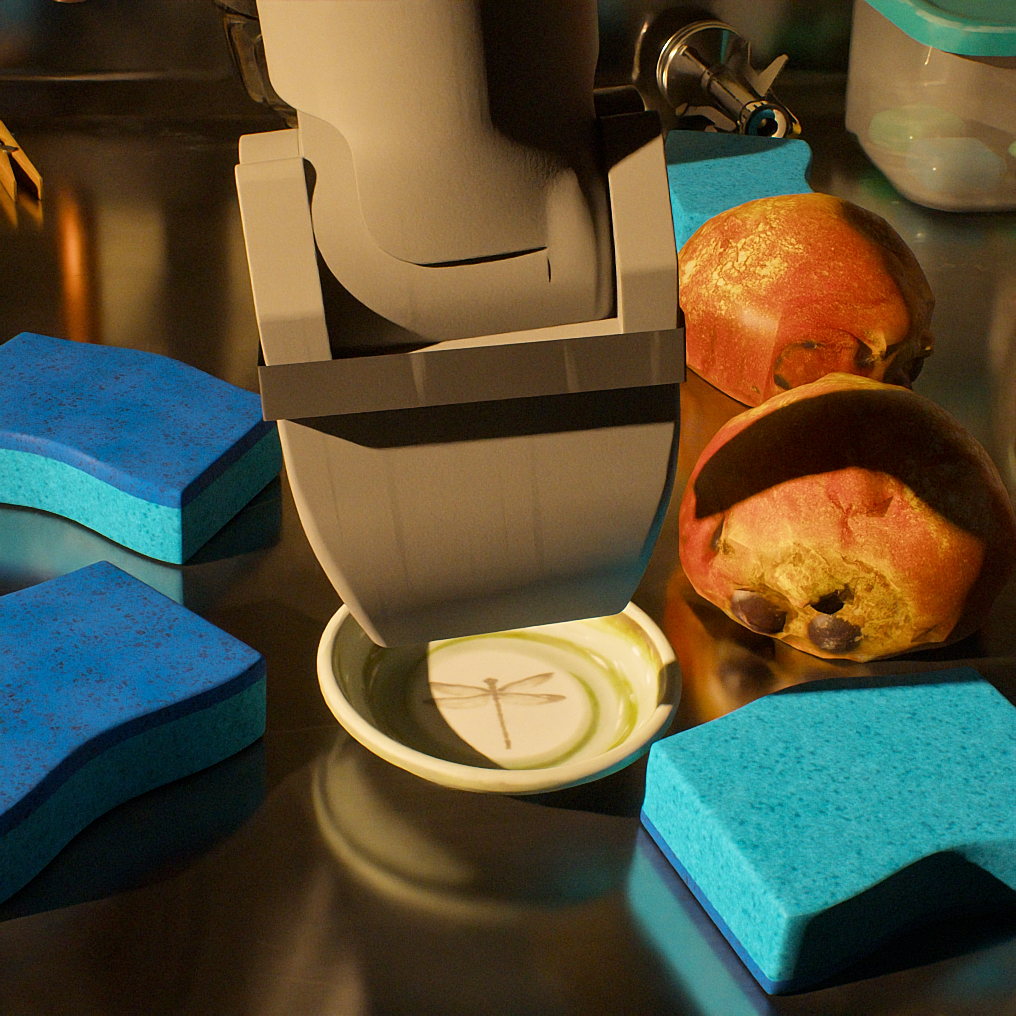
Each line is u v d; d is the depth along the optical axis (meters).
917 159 0.838
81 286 0.700
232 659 0.464
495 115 0.332
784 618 0.526
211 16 0.855
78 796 0.437
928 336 0.652
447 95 0.327
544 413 0.369
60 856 0.438
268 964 0.413
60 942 0.414
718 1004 0.413
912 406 0.533
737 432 0.545
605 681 0.496
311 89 0.335
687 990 0.416
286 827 0.452
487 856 0.448
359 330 0.356
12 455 0.555
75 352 0.598
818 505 0.514
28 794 0.417
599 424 0.372
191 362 0.655
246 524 0.567
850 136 0.910
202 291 0.704
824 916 0.406
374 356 0.352
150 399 0.575
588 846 0.454
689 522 0.543
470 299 0.354
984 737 0.460
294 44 0.331
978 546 0.517
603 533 0.392
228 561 0.549
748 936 0.417
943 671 0.483
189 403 0.574
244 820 0.453
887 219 0.821
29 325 0.670
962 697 0.474
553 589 0.406
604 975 0.418
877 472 0.520
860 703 0.468
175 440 0.554
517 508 0.383
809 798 0.435
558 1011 0.407
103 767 0.441
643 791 0.473
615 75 0.915
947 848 0.425
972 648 0.540
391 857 0.446
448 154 0.334
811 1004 0.415
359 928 0.425
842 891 0.409
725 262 0.654
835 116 0.933
